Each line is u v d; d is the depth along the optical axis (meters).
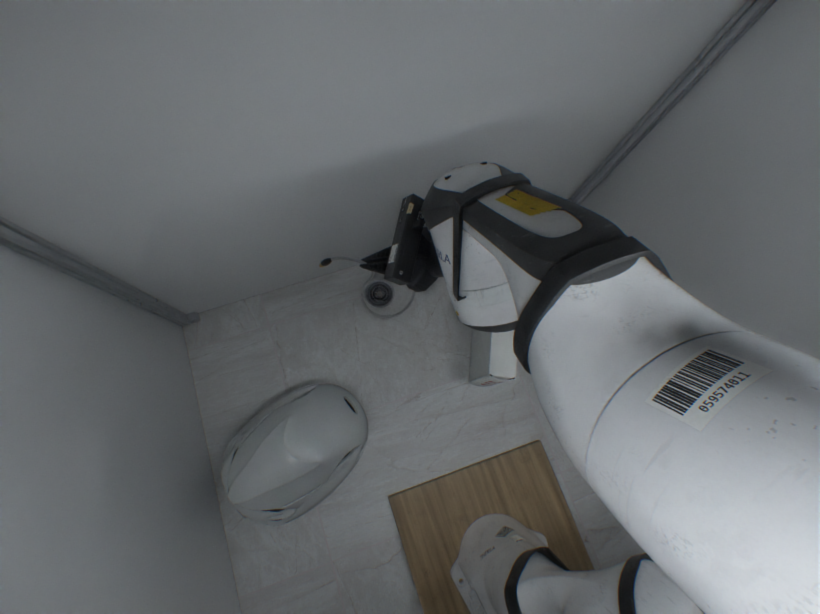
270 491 0.589
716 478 0.127
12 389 0.374
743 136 0.533
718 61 0.534
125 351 0.578
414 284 0.570
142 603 0.453
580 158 0.720
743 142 0.535
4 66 0.278
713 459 0.129
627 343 0.179
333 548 0.702
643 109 0.628
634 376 0.166
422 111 0.463
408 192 0.630
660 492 0.141
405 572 0.695
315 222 0.623
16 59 0.276
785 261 0.531
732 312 0.626
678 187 0.649
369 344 0.804
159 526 0.527
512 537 0.620
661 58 0.519
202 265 0.633
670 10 0.441
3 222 0.403
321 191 0.548
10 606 0.312
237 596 0.676
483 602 0.597
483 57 0.416
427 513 0.707
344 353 0.798
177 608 0.510
